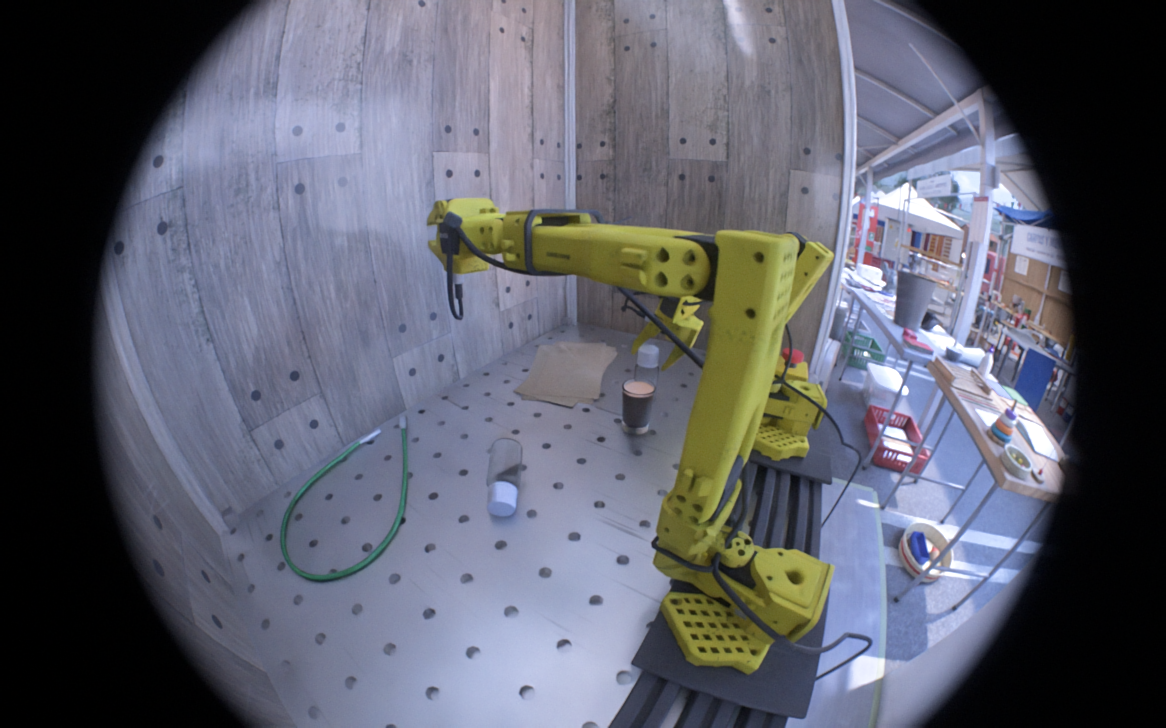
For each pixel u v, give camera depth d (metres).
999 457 0.416
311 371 0.352
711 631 0.174
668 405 0.522
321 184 0.296
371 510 0.320
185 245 0.170
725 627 0.178
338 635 0.183
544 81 0.545
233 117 0.162
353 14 0.209
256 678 0.101
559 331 0.806
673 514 0.177
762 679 0.144
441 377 0.557
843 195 0.422
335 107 0.266
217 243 0.205
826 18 0.280
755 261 0.106
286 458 0.331
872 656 0.586
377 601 0.224
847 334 2.739
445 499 0.348
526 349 0.714
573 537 0.322
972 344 2.403
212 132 0.148
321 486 0.339
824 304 0.532
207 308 0.213
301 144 0.252
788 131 0.439
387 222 0.396
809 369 0.577
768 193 0.511
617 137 0.612
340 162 0.306
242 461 0.272
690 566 0.180
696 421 0.139
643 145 0.594
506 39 0.427
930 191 2.788
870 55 1.138
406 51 0.303
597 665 0.195
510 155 0.547
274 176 0.240
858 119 2.275
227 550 0.213
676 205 0.616
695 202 0.593
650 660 0.172
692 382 0.586
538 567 0.279
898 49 0.855
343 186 0.322
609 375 0.611
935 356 0.989
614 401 0.534
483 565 0.277
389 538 0.286
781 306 0.124
